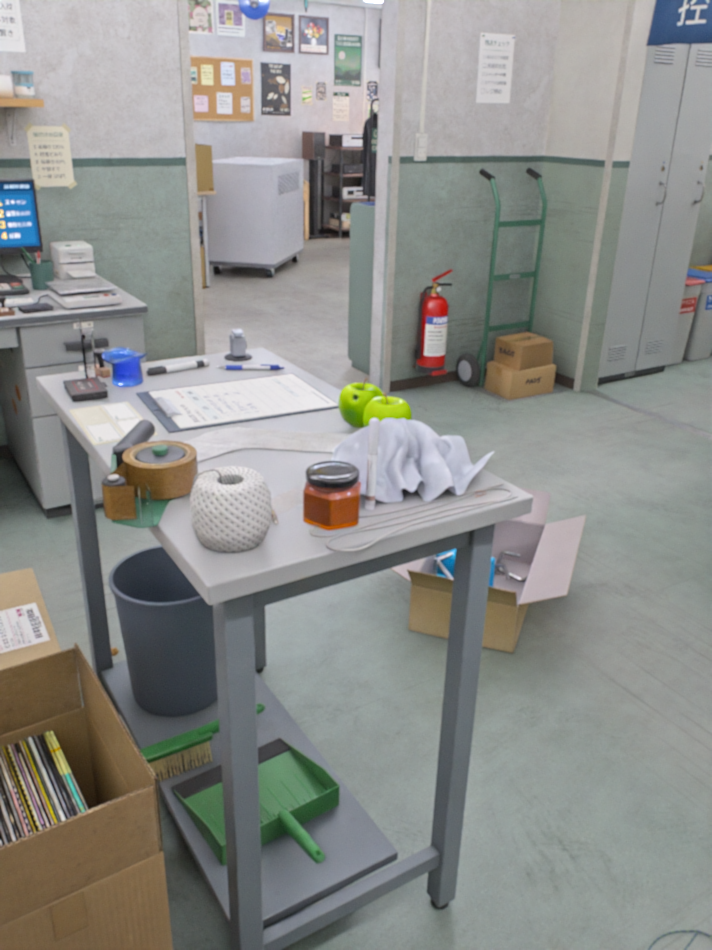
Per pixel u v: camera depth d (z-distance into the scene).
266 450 1.307
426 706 2.034
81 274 2.984
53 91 2.991
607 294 4.222
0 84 2.783
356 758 1.865
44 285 2.897
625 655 2.246
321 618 2.375
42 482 2.790
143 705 1.749
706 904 1.539
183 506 1.117
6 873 0.960
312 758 1.641
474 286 4.347
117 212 3.261
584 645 2.284
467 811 1.731
